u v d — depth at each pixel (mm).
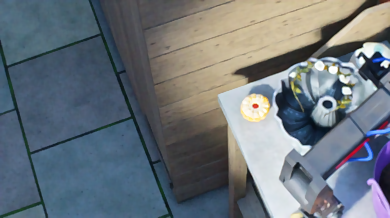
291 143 1553
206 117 1973
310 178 1115
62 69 2795
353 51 1725
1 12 2966
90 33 2881
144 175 2538
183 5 1481
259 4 1586
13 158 2596
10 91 2755
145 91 2079
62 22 2919
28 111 2700
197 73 1746
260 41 1728
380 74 1243
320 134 1596
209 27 1590
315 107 1571
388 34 1720
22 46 2865
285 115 1634
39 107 2707
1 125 2673
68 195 2509
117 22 2249
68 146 2613
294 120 1630
